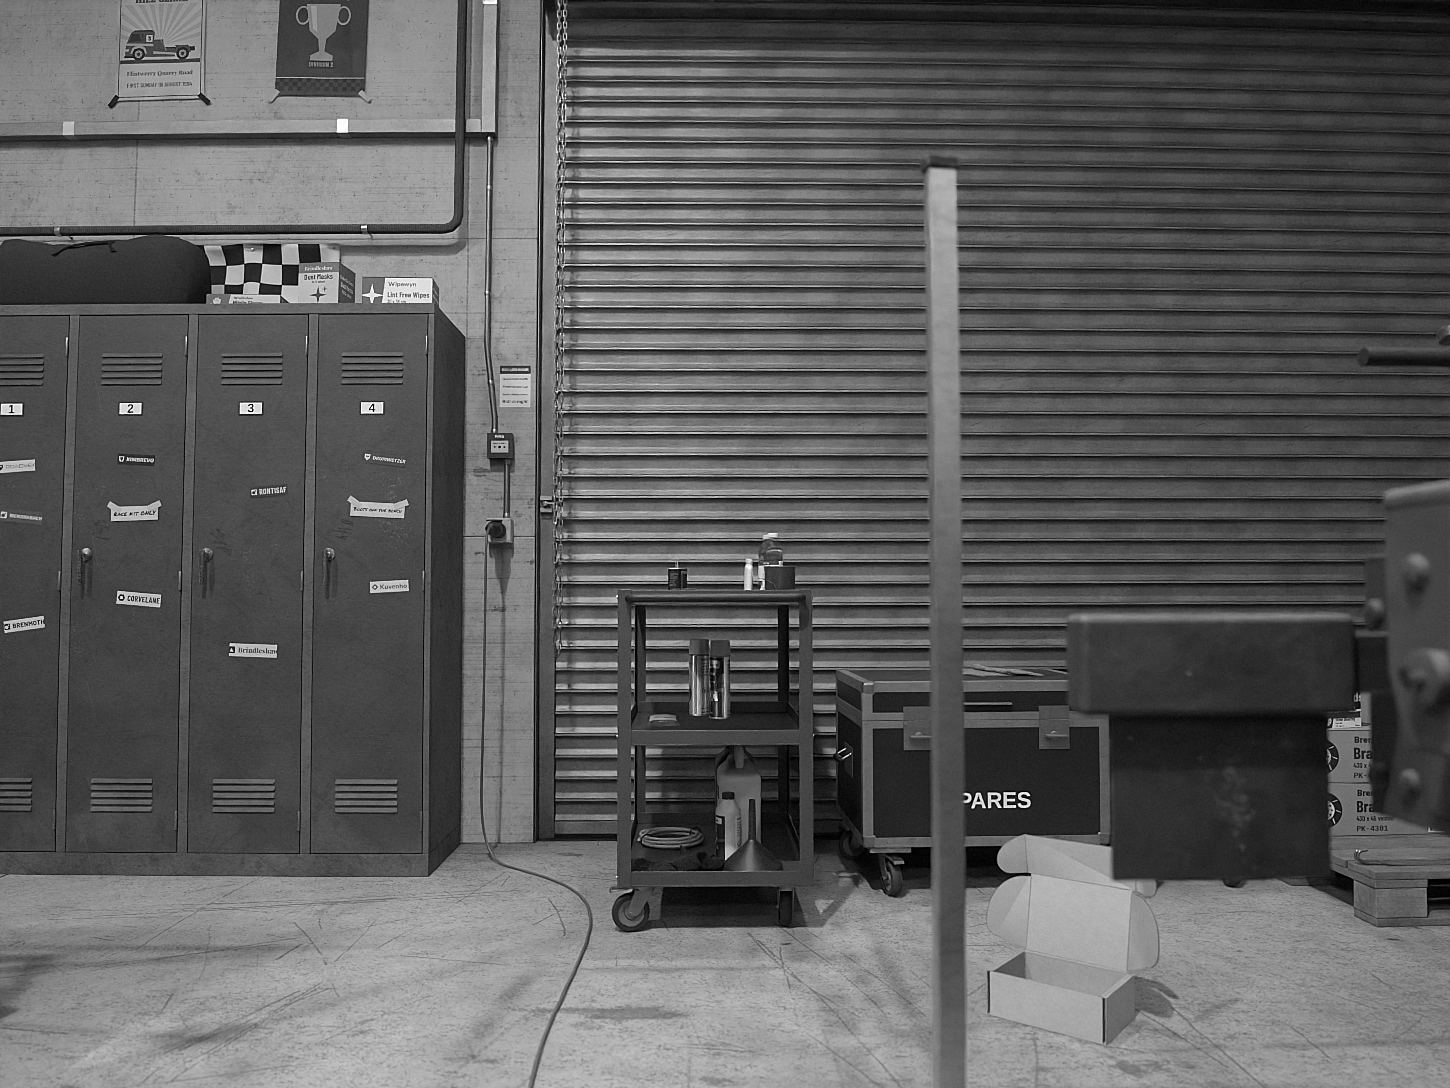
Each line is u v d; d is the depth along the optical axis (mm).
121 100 3798
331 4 3826
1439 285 3929
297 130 3754
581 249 3885
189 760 3252
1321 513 3877
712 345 3871
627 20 3918
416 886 3139
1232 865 1042
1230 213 3928
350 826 3249
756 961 2495
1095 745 3047
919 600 3836
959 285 3892
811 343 3881
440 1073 1899
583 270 3882
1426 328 3918
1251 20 3969
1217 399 3895
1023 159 3928
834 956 2528
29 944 2576
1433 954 2487
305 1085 1846
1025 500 3861
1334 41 3970
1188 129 3935
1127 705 1029
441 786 3417
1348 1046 1985
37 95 3801
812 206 3900
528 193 3809
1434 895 2979
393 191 3802
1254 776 1047
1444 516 826
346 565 3288
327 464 3303
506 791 3702
